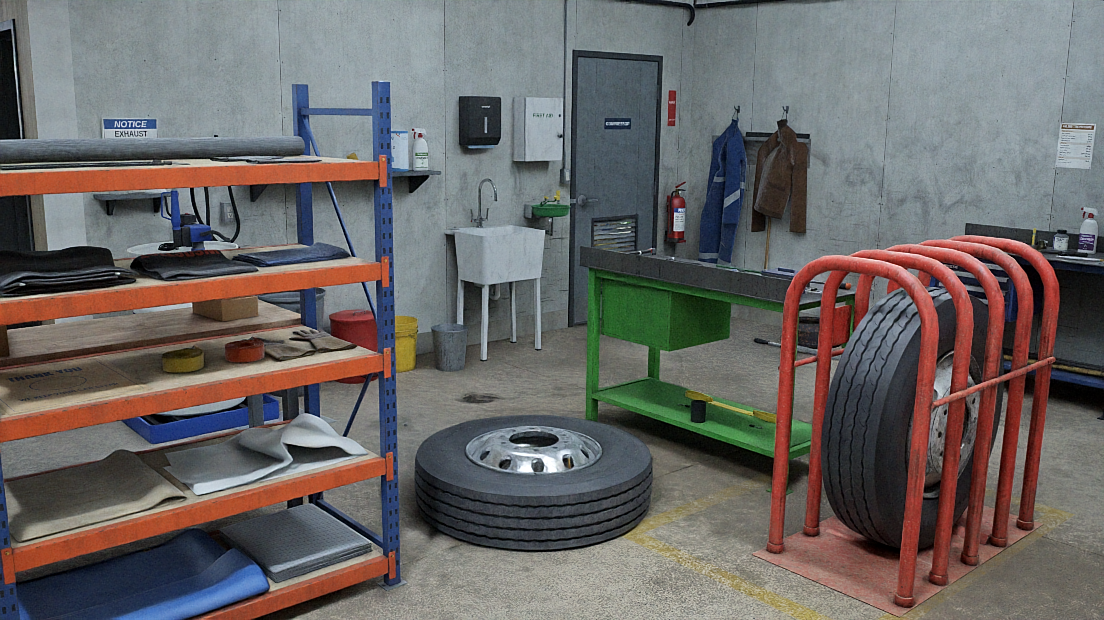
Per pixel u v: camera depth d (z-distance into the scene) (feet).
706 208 26.688
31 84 16.440
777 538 12.434
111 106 17.219
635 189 26.359
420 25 21.134
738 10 25.672
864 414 11.349
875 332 11.748
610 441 14.161
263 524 11.921
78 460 15.458
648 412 16.367
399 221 21.596
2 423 8.396
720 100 26.505
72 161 9.958
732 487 14.706
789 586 11.623
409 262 21.947
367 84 20.520
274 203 19.574
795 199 24.778
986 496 14.435
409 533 12.973
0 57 19.472
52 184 8.357
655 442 16.689
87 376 9.836
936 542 11.594
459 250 22.063
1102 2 18.963
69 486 10.121
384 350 10.880
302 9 19.291
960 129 21.499
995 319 11.537
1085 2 19.200
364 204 20.943
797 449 14.589
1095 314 19.805
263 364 10.407
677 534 13.042
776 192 24.963
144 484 10.042
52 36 16.401
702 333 16.576
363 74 20.419
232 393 9.776
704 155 27.174
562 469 13.256
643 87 25.933
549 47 23.609
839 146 23.883
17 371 9.970
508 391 19.628
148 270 9.662
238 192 19.038
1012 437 12.388
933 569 11.667
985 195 21.256
